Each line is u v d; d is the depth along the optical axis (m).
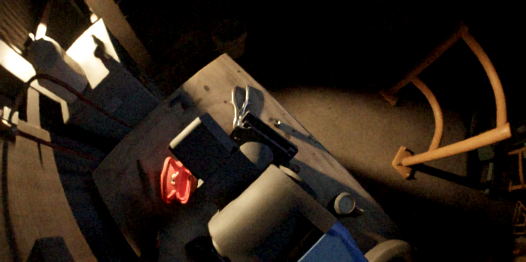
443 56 1.896
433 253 1.090
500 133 0.441
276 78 1.610
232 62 0.620
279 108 0.571
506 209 1.094
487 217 1.125
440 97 1.649
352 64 1.698
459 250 1.047
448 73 1.794
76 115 0.501
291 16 1.878
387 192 1.318
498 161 1.384
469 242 1.056
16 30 0.287
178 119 0.552
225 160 0.156
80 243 0.251
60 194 0.287
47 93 0.429
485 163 1.382
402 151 1.400
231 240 0.103
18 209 0.121
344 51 1.746
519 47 1.978
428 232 1.175
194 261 0.421
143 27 1.766
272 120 0.559
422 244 1.140
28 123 0.274
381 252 0.380
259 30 1.789
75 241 0.240
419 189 1.318
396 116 1.539
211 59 1.661
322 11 1.937
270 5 1.932
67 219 0.261
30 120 0.287
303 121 1.494
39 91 0.378
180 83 1.576
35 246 0.063
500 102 0.493
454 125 1.540
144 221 0.448
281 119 0.560
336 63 1.690
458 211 1.213
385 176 1.362
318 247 0.094
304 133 0.549
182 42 1.730
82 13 1.229
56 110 0.500
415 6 0.912
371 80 1.650
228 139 0.185
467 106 1.646
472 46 0.629
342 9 1.395
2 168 0.114
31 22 0.431
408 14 1.009
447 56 1.911
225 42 1.402
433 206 1.257
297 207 0.107
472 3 3.459
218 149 0.155
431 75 1.744
